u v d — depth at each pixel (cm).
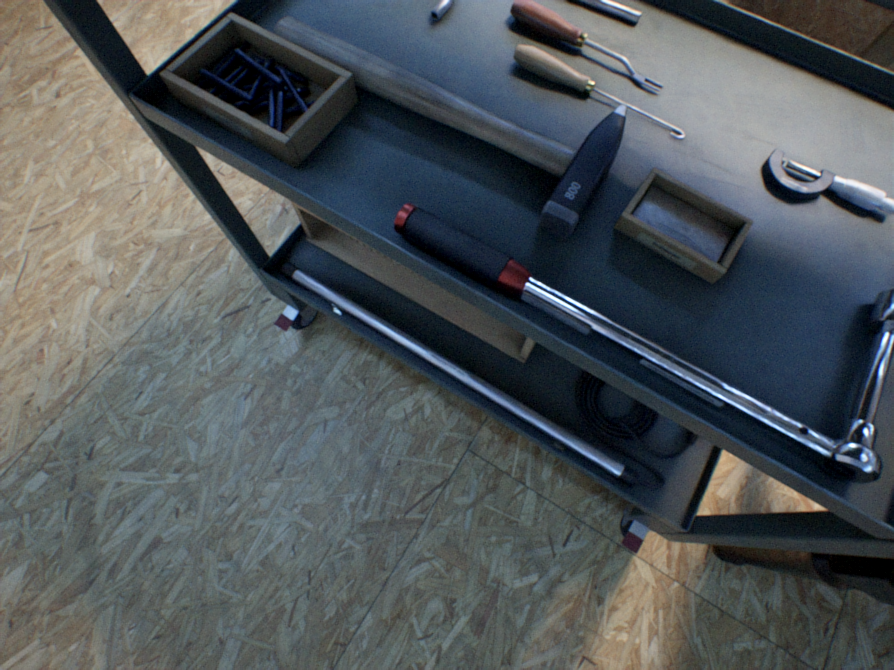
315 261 83.4
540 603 83.8
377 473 90.7
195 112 49.7
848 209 47.5
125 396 94.5
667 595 84.7
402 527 87.5
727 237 45.0
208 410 94.0
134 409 93.7
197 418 93.4
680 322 42.9
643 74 53.1
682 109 51.5
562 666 80.6
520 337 78.6
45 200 109.6
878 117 51.8
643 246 45.5
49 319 99.7
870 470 35.3
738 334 42.6
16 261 104.1
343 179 47.3
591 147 45.4
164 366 96.8
